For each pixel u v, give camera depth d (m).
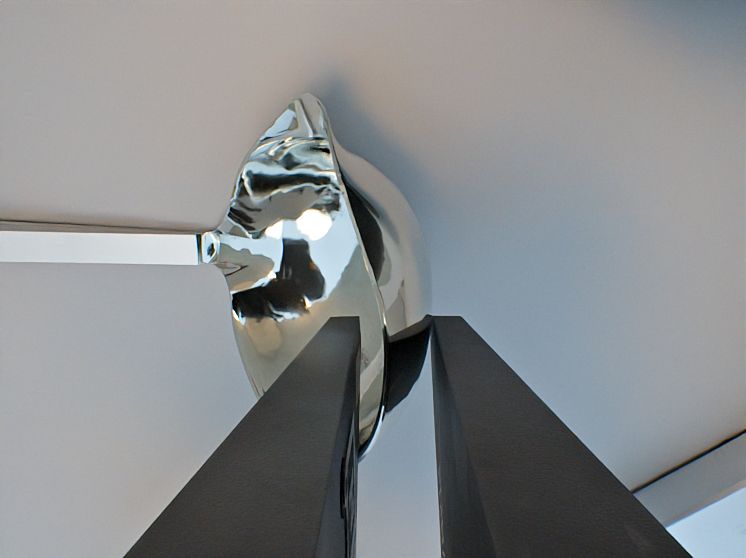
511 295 0.175
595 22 0.141
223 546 0.056
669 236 0.166
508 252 0.169
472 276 0.172
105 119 0.152
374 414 0.147
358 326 0.133
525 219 0.164
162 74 0.147
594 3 0.140
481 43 0.144
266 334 0.165
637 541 0.056
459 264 0.170
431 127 0.153
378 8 0.140
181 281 0.173
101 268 0.172
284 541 0.057
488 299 0.175
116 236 0.162
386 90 0.149
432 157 0.156
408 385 0.119
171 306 0.177
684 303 0.176
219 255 0.167
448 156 0.156
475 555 0.068
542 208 0.163
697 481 0.195
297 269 0.164
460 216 0.164
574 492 0.064
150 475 0.208
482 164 0.157
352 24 0.142
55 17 0.142
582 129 0.153
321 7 0.140
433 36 0.143
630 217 0.164
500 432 0.079
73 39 0.144
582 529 0.058
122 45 0.144
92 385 0.191
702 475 0.195
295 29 0.143
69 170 0.159
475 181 0.159
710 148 0.155
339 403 0.088
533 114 0.151
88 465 0.206
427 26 0.142
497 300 0.176
